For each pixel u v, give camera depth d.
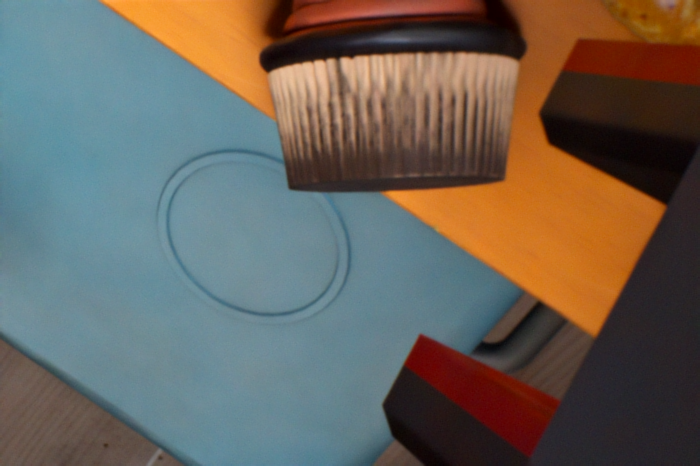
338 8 0.498
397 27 0.486
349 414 0.951
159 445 1.014
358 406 0.947
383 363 0.927
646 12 0.484
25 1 0.896
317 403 0.955
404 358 0.921
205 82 0.883
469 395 0.156
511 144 0.549
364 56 0.491
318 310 0.923
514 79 0.510
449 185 0.528
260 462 0.989
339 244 0.899
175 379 0.981
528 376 1.754
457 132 0.493
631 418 0.105
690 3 0.482
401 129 0.491
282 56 0.503
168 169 0.915
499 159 0.505
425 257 0.887
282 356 0.948
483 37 0.491
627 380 0.107
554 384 1.748
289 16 0.555
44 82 0.916
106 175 0.931
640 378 0.105
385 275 0.901
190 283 0.944
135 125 0.909
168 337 0.969
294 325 0.935
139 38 0.884
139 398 0.997
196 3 0.564
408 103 0.490
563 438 0.110
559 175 0.549
